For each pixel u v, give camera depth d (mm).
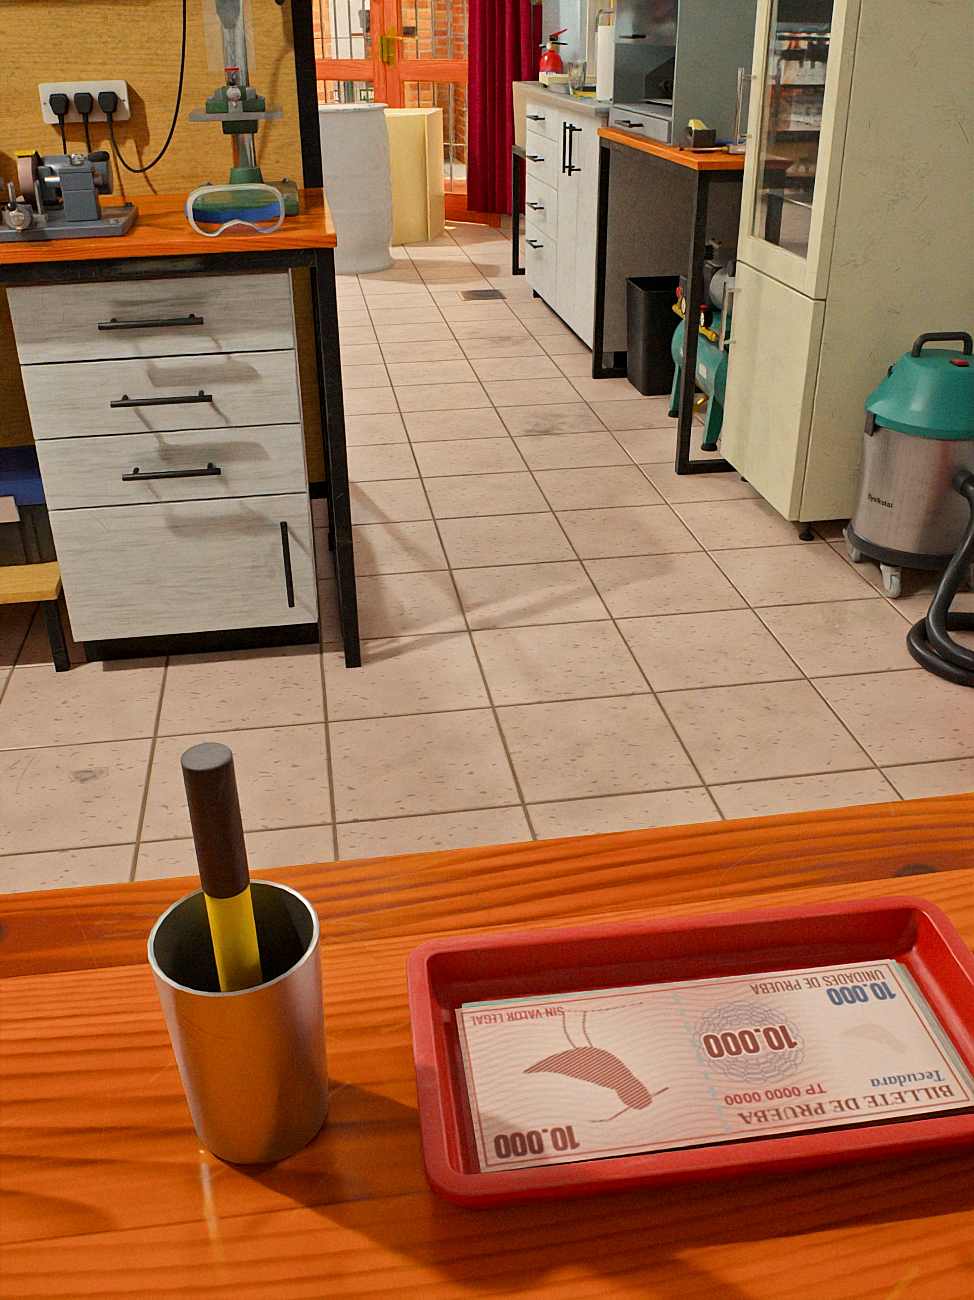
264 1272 315
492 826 1797
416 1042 362
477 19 6235
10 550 2217
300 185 2357
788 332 2588
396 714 2087
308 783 1902
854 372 2534
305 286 2456
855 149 2302
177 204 2181
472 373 4051
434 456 3294
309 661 2260
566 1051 373
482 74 6370
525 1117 351
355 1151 350
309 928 338
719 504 2954
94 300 1882
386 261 5754
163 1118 361
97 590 2125
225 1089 325
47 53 2170
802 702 2107
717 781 1894
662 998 393
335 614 2435
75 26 2156
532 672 2213
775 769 1922
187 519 2086
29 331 1889
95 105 2200
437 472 3179
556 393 3828
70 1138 354
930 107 2283
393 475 3163
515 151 5250
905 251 2419
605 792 1872
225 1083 324
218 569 2142
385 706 2111
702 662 2240
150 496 2055
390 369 4110
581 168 3924
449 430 3498
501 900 450
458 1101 360
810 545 2724
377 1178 341
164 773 1930
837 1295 306
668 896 451
